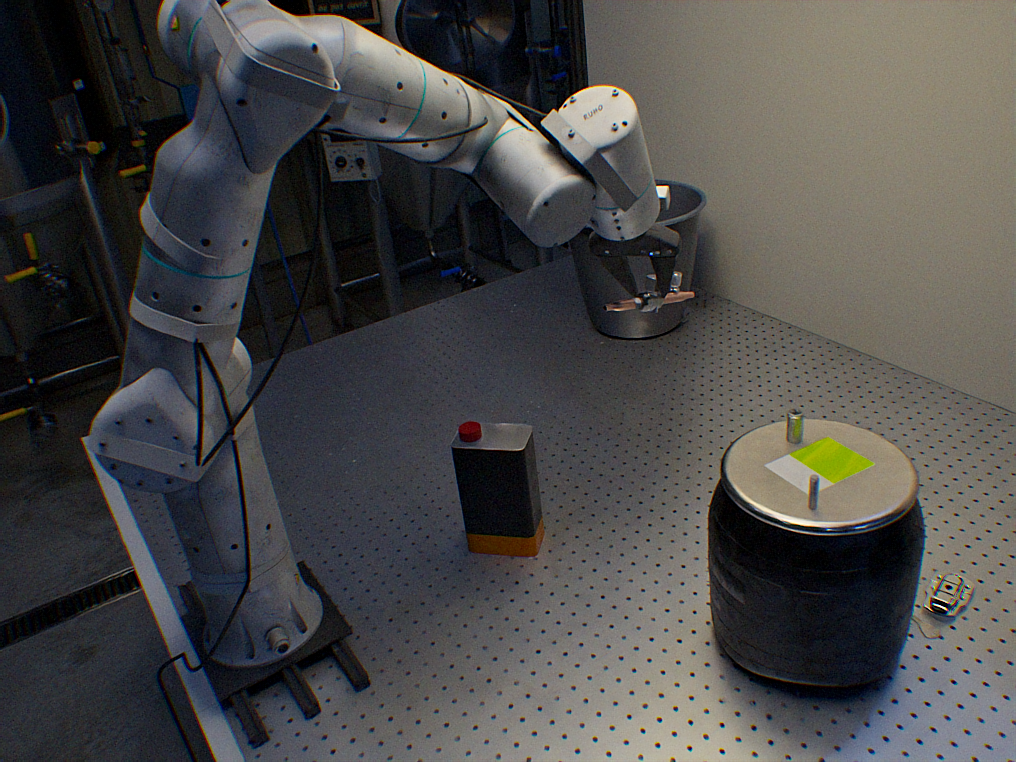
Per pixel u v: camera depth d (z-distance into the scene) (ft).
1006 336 4.762
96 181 9.266
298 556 4.399
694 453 4.852
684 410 5.256
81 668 7.979
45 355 12.879
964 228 4.752
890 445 3.330
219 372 2.952
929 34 4.534
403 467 5.014
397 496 4.770
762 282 6.194
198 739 7.146
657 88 6.404
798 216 5.709
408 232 15.482
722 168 6.135
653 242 3.957
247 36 2.382
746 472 3.272
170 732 7.236
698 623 3.738
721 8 5.640
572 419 5.292
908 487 3.097
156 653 8.063
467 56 10.821
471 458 3.998
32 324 9.950
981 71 4.373
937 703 3.256
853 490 3.114
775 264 6.029
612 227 3.715
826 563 3.009
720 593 3.394
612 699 3.430
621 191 3.489
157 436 2.906
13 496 10.658
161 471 2.949
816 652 3.182
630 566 4.096
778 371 5.555
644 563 4.104
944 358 5.146
